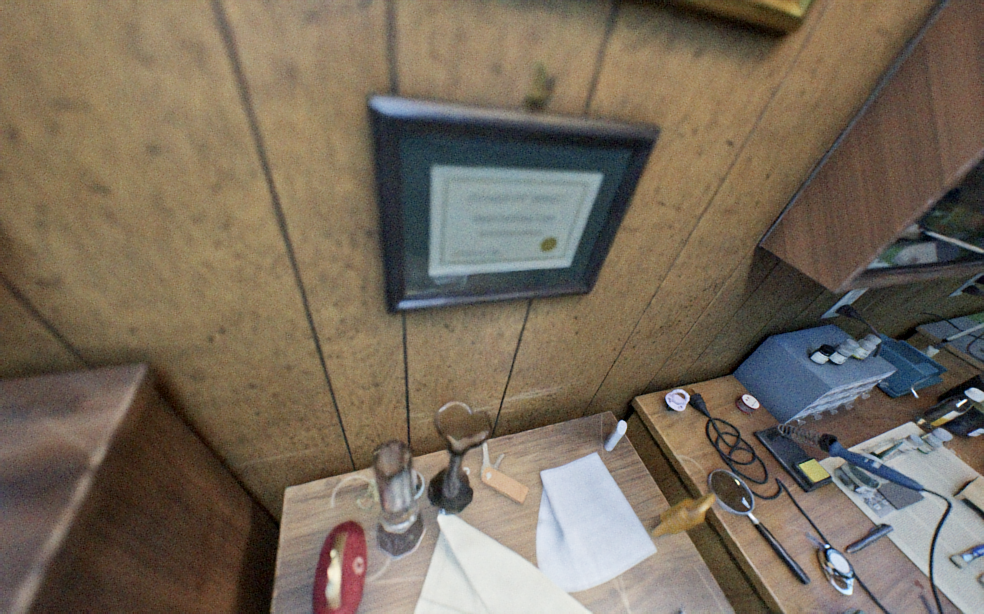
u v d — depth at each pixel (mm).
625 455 679
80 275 279
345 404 500
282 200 289
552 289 452
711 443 720
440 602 466
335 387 468
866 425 828
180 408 407
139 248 279
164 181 255
